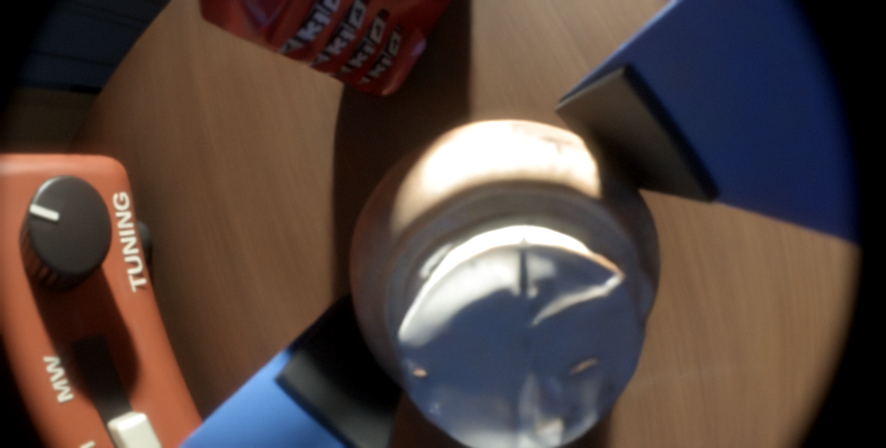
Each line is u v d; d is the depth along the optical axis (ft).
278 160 0.313
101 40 3.082
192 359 0.378
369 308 0.169
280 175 0.313
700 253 0.214
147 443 0.225
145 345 0.298
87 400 0.214
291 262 0.315
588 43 0.229
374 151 0.284
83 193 0.229
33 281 0.200
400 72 0.256
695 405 0.216
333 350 0.181
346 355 0.186
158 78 0.372
